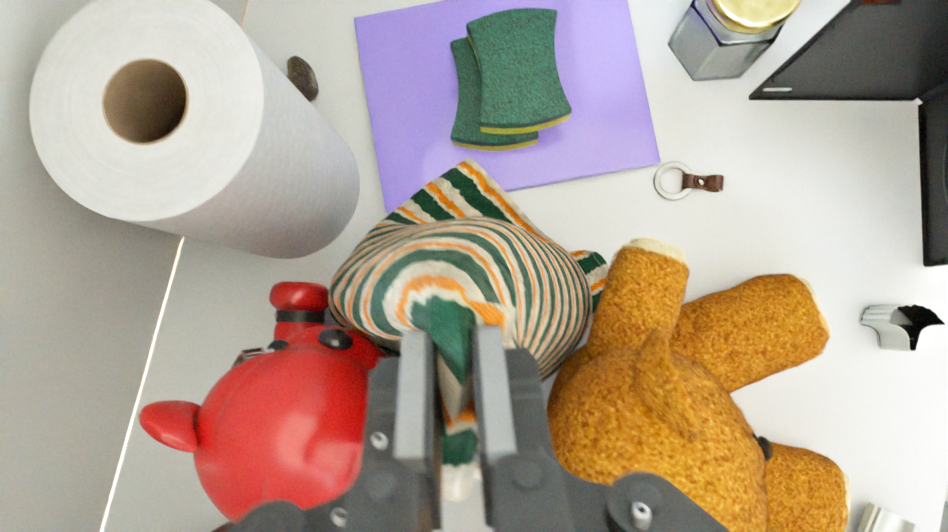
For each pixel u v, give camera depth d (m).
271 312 0.576
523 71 0.518
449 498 0.166
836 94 0.559
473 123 0.544
